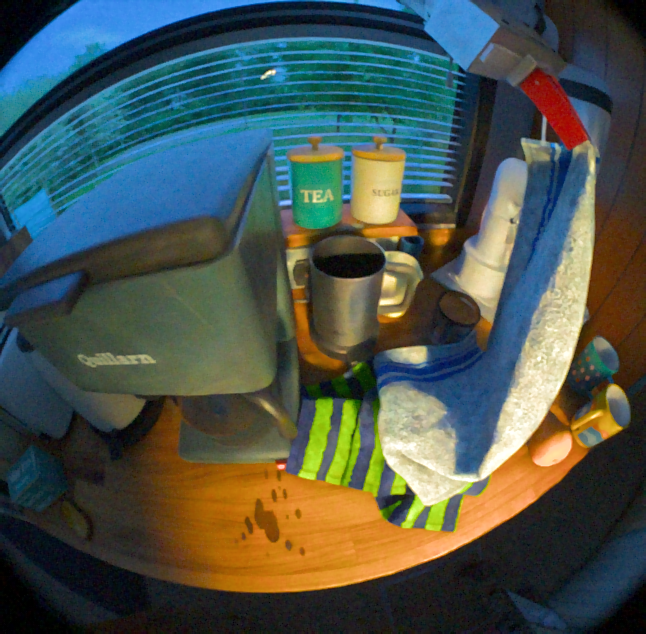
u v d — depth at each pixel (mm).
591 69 134
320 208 373
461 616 407
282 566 183
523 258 217
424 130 402
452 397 300
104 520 169
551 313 140
